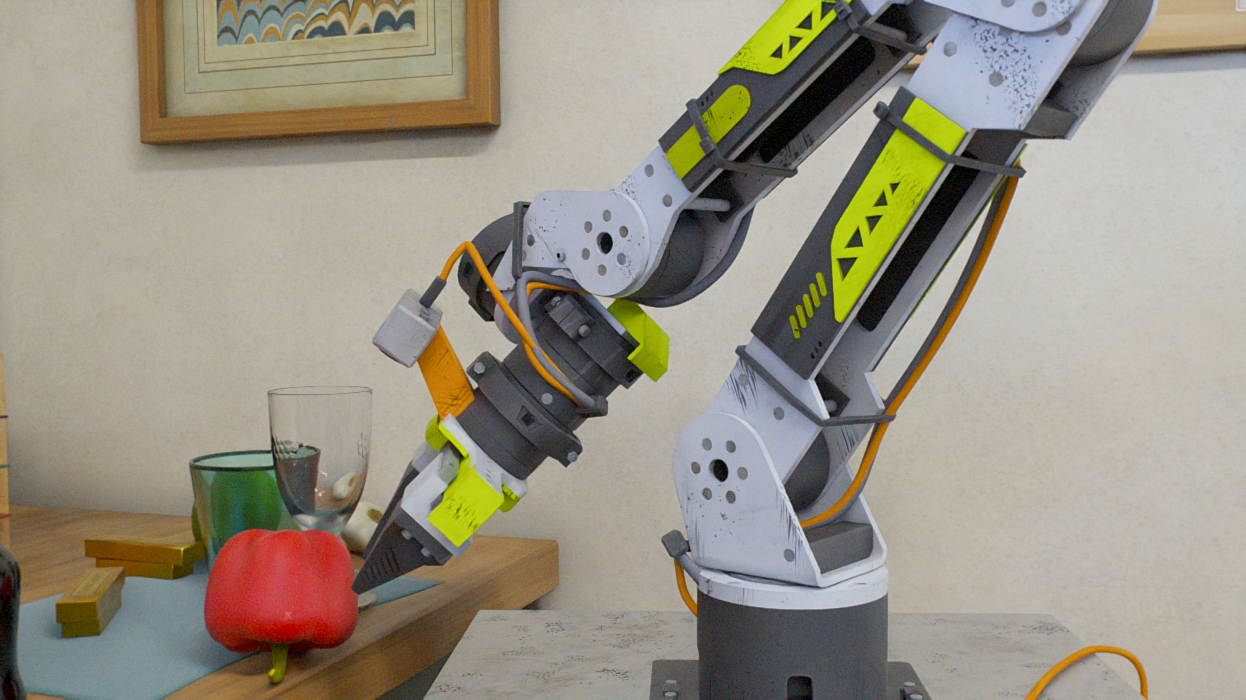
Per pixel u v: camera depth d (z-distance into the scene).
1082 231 0.925
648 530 1.047
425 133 1.094
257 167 1.150
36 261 1.238
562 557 1.073
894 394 0.617
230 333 1.169
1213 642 0.911
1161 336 0.912
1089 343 0.928
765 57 0.574
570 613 0.851
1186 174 0.901
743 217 0.667
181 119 1.149
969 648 0.765
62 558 0.990
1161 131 0.904
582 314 0.661
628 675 0.716
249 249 1.158
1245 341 0.894
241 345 1.166
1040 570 0.947
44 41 1.221
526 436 0.669
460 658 0.750
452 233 1.090
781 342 0.578
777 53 0.571
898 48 0.591
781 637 0.574
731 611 0.585
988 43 0.511
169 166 1.181
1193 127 0.897
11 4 1.231
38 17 1.221
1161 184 0.906
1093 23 0.488
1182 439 0.911
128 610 0.828
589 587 1.066
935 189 0.532
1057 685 0.694
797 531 0.575
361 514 0.991
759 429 0.592
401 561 0.663
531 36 1.057
